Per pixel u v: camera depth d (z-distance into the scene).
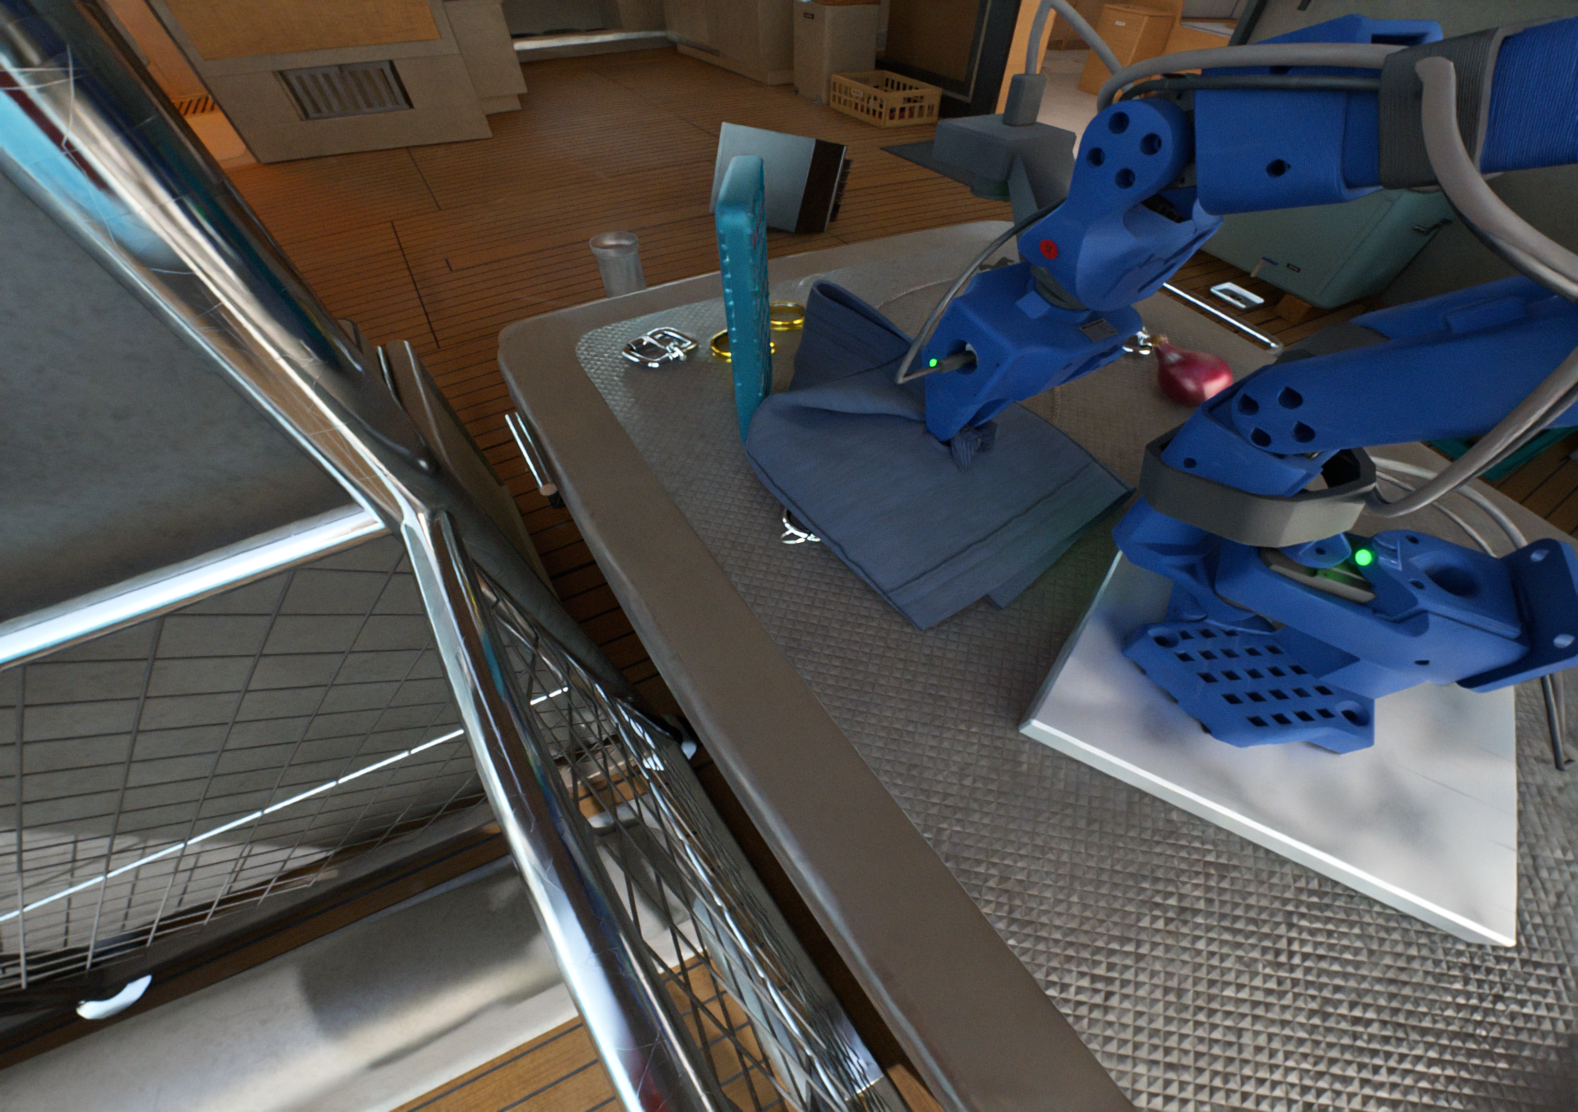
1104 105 0.137
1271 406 0.129
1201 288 1.647
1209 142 0.114
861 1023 0.588
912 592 0.235
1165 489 0.175
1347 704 0.190
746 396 0.265
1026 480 0.273
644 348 0.352
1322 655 0.189
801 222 1.633
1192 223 0.163
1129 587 0.237
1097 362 0.211
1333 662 0.187
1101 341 0.193
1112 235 0.151
